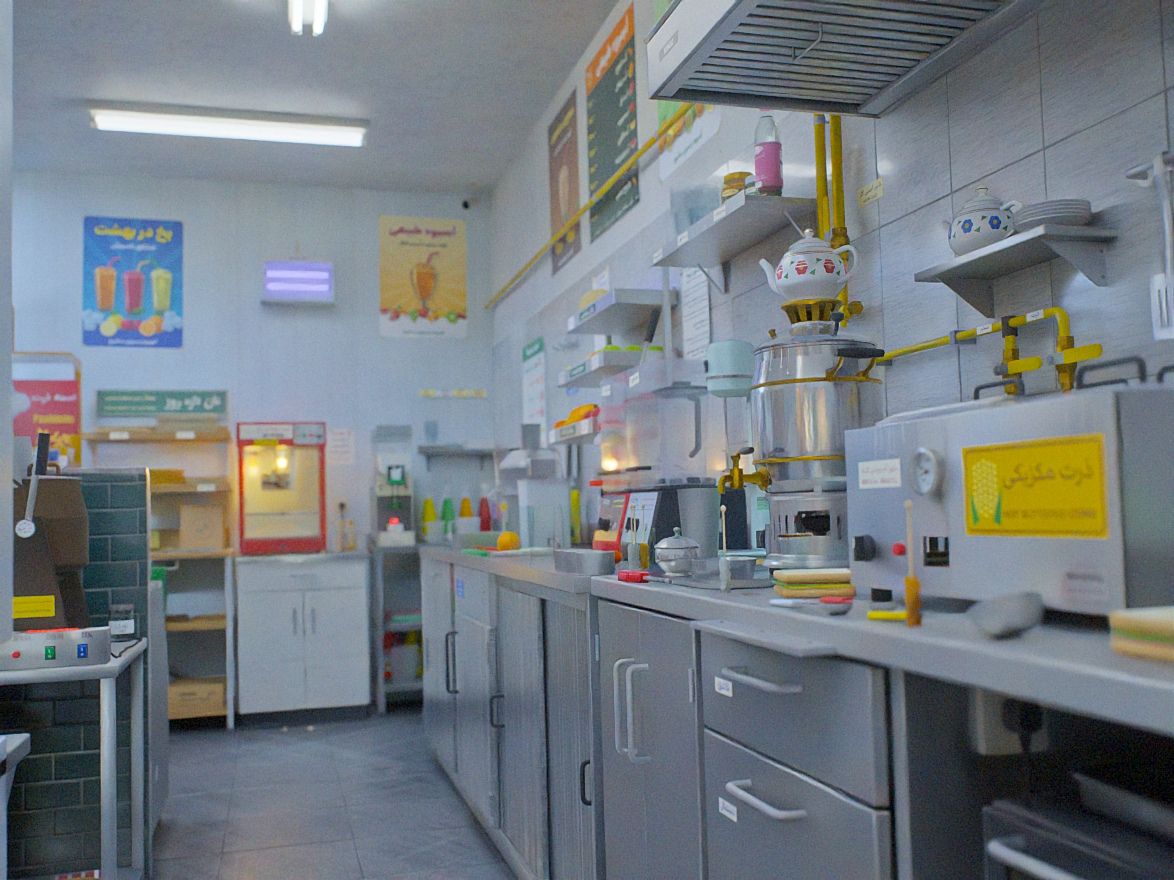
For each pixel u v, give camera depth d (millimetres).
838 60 2014
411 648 5883
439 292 6210
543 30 4174
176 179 5847
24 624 2664
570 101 4596
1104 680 833
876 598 1453
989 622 1019
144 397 5687
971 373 1973
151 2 3860
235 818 3737
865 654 1172
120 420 5698
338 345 6035
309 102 4831
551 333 4945
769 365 1970
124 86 4596
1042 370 1791
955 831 1159
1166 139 1537
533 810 2726
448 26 4117
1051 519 1097
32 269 5623
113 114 4788
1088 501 1047
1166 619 863
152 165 5623
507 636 3006
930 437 1298
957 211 2007
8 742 1574
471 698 3422
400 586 6052
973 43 1910
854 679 1202
